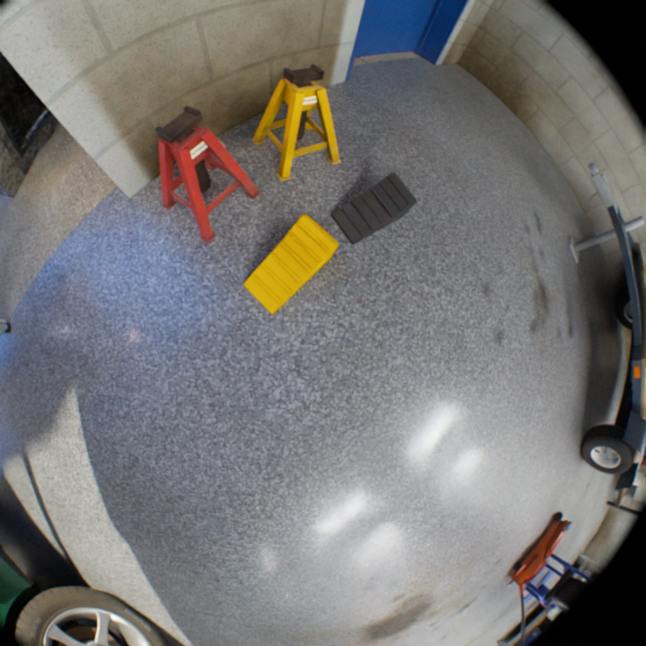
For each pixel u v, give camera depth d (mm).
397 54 752
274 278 540
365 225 565
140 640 259
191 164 396
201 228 544
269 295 552
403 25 530
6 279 575
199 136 366
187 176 408
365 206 560
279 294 546
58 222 599
